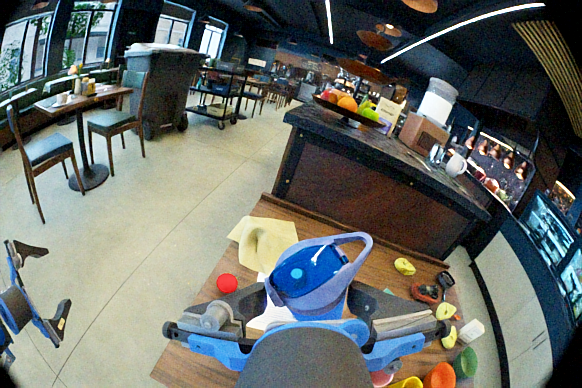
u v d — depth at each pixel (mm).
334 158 676
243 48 7573
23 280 377
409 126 1012
